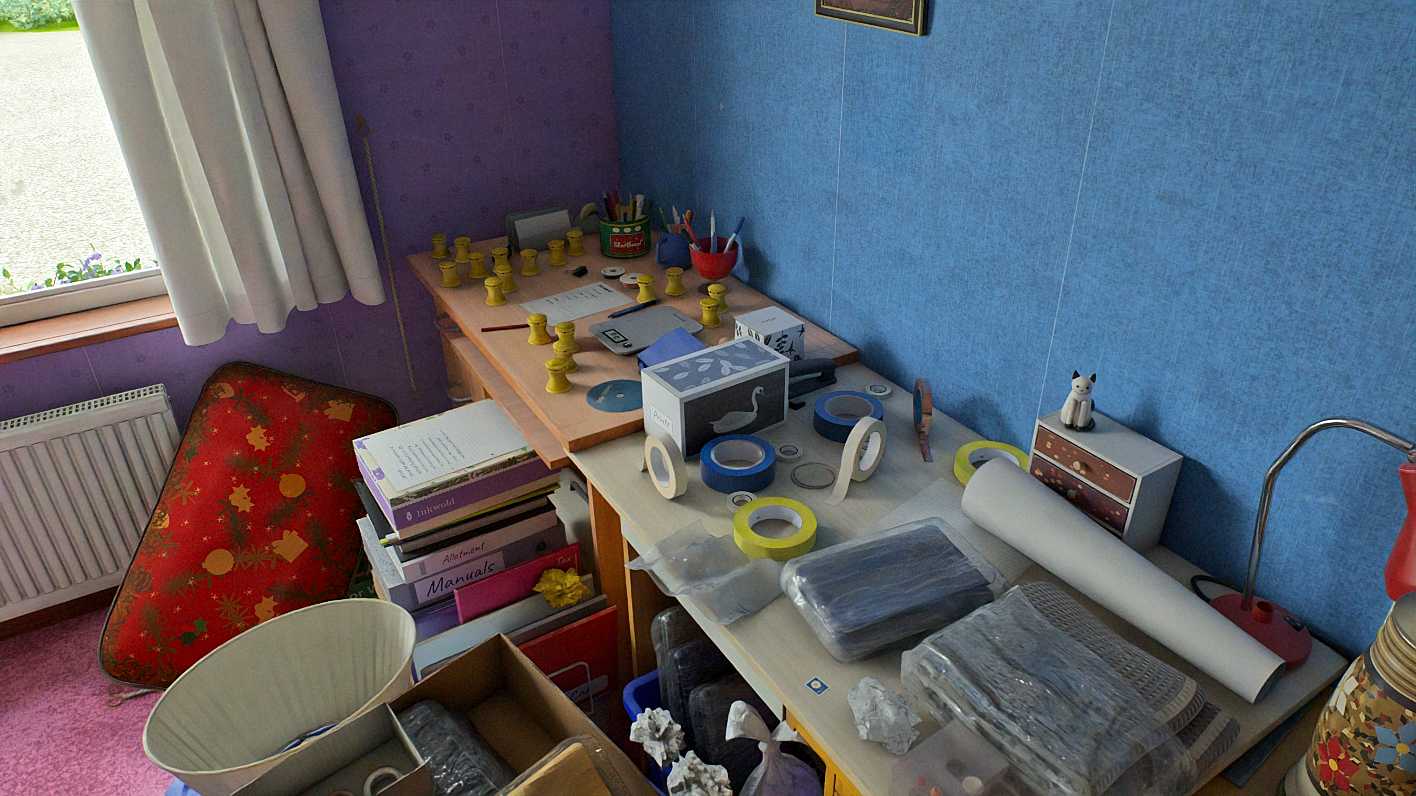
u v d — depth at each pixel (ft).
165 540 6.281
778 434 5.028
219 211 6.144
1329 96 3.076
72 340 6.341
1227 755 3.116
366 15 6.590
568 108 7.716
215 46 5.784
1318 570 3.565
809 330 6.016
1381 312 3.118
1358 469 3.328
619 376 5.479
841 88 5.288
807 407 5.286
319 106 6.221
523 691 4.460
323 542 6.643
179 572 6.213
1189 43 3.451
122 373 6.708
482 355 6.335
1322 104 3.103
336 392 7.175
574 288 6.706
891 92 4.939
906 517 4.346
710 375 4.776
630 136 7.845
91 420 6.427
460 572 5.711
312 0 5.997
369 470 5.467
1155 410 4.033
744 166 6.412
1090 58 3.838
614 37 7.604
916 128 4.850
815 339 5.895
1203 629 3.357
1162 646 3.573
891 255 5.307
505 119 7.466
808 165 5.765
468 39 7.044
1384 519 3.291
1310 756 2.940
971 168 4.591
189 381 6.990
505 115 7.452
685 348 5.302
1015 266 4.515
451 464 5.459
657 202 7.738
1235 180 3.443
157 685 6.117
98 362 6.589
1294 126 3.203
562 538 6.056
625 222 7.078
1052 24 3.953
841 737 3.221
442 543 5.611
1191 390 3.850
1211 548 3.968
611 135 8.032
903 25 4.654
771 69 5.827
